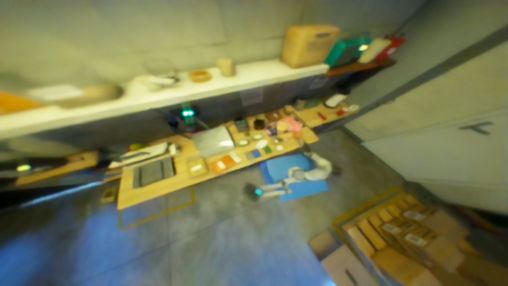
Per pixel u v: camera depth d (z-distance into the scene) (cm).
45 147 62.6
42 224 124.3
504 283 79.8
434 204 135.9
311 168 82.5
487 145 89.4
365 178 153.8
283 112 112.0
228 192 143.4
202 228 122.4
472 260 96.1
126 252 111.5
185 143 91.4
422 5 59.7
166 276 102.5
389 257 97.3
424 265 106.6
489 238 117.9
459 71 84.7
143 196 68.8
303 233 120.1
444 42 59.3
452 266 79.4
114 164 65.1
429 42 63.0
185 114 63.1
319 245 114.4
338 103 109.0
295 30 40.5
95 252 111.5
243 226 123.5
